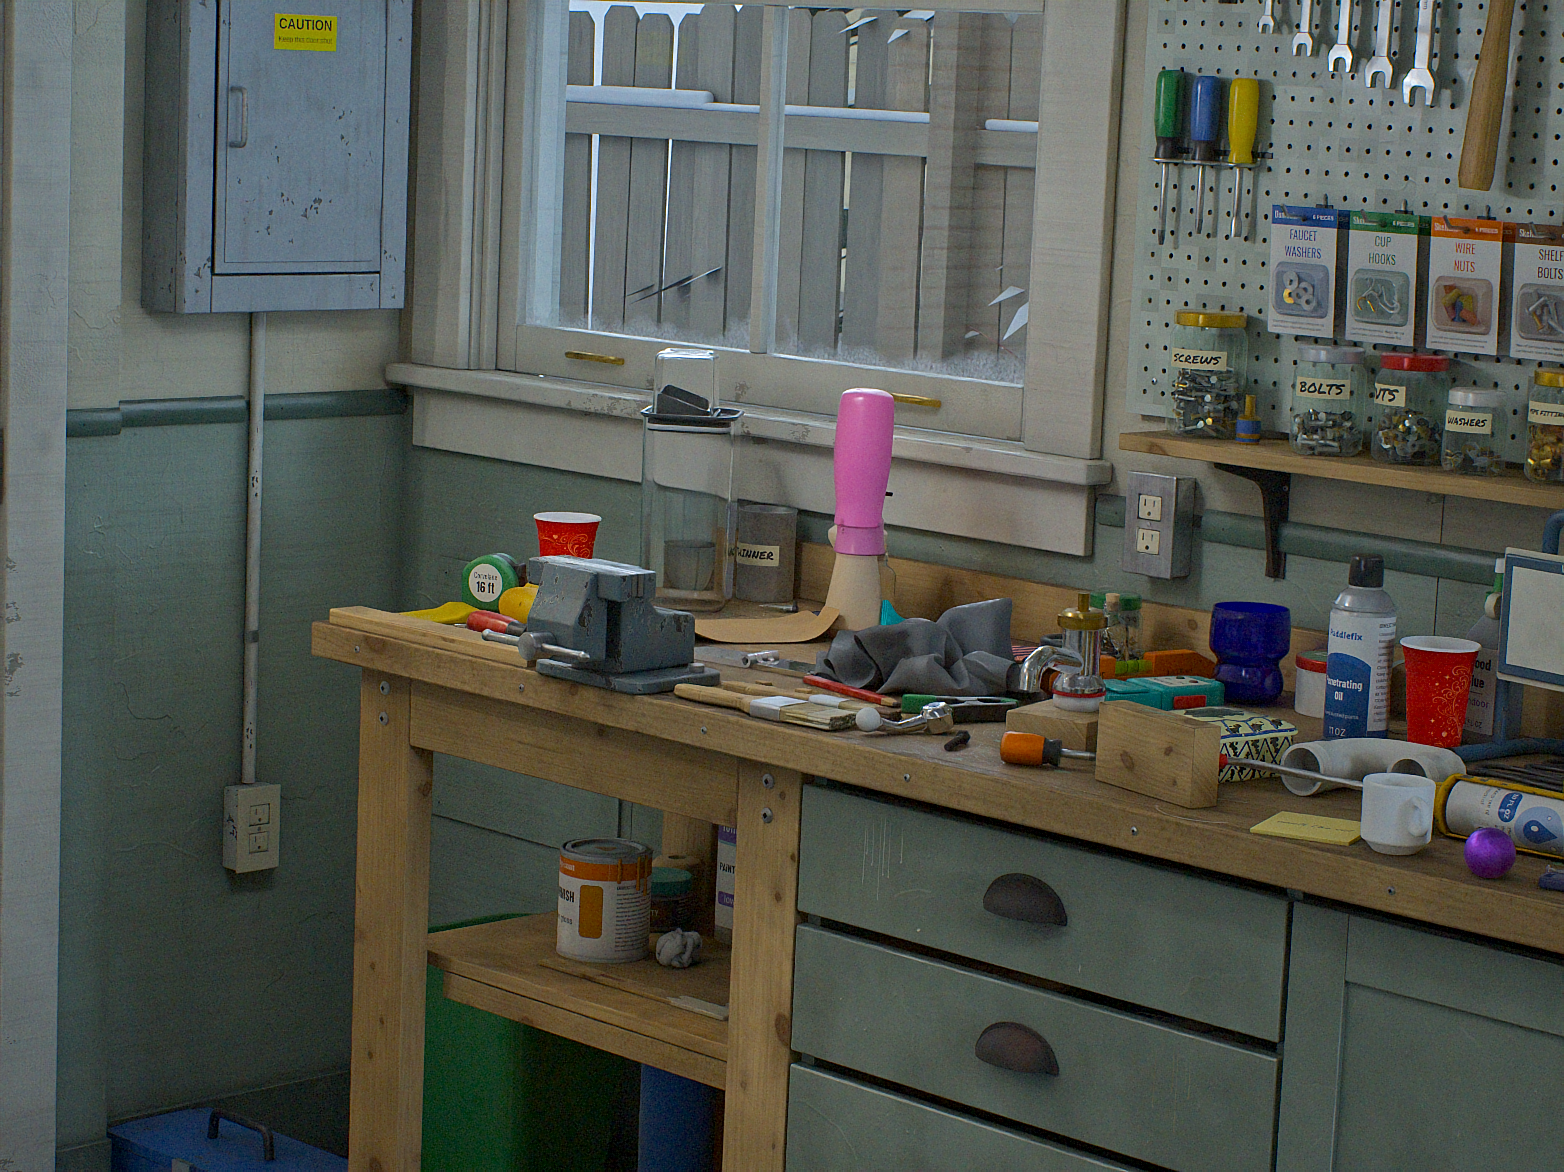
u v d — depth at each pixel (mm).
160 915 4748
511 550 4789
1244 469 3820
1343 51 3720
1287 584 3882
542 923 4266
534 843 4800
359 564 4908
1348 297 3731
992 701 3641
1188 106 3900
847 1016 3559
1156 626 3988
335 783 4930
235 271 4576
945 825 3446
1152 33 3928
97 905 4588
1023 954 3387
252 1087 4889
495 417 4766
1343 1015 3131
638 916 4103
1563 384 3510
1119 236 4011
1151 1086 3288
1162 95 3882
